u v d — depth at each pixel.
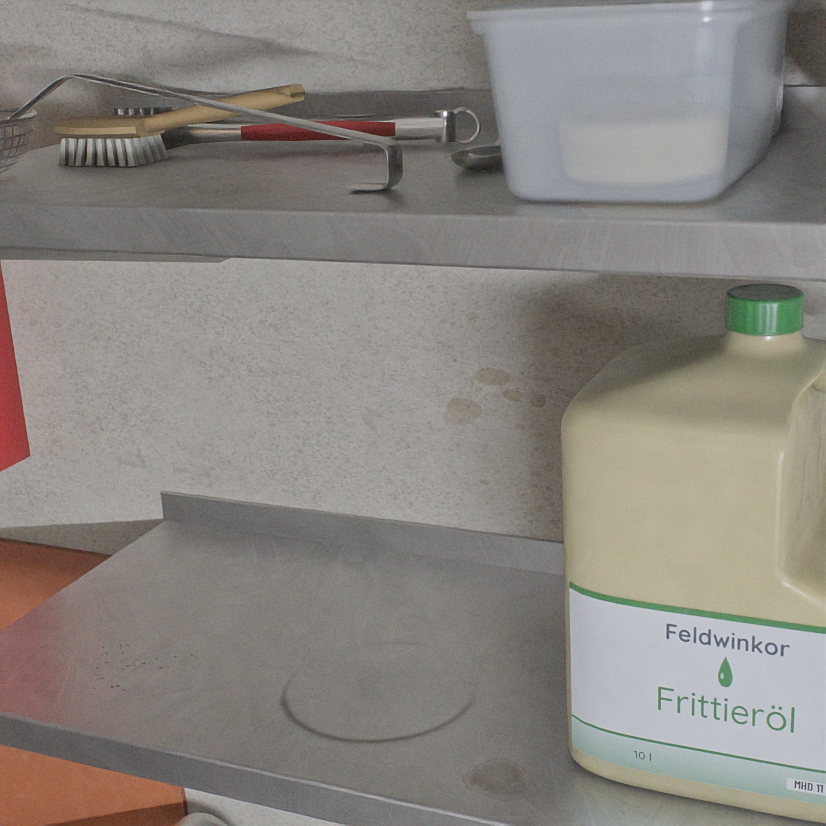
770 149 0.889
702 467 0.780
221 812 1.456
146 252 0.821
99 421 1.352
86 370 1.338
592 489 0.819
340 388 1.222
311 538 1.281
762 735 0.818
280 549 1.267
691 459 0.781
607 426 0.804
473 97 1.076
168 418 1.315
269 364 1.246
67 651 1.097
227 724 0.977
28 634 1.130
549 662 1.036
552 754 0.917
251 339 1.245
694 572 0.803
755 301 0.810
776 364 0.806
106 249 0.833
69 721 0.993
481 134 1.050
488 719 0.964
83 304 1.314
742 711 0.819
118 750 0.970
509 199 0.762
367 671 1.039
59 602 1.185
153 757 0.957
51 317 1.336
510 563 1.199
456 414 1.181
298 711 0.989
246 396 1.268
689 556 0.801
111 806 1.512
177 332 1.278
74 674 1.060
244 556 1.256
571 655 0.872
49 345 1.348
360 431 1.228
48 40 1.234
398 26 1.090
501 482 1.184
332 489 1.261
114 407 1.339
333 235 0.764
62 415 1.370
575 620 0.860
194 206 0.801
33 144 1.278
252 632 1.111
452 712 0.975
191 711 0.997
